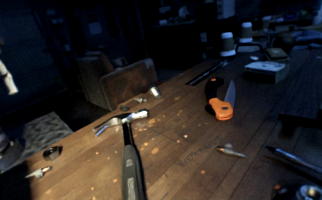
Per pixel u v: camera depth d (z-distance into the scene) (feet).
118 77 6.968
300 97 1.137
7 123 9.681
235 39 3.790
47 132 2.843
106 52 9.773
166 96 1.936
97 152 1.303
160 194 0.910
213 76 2.185
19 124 9.252
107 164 1.178
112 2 14.159
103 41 14.250
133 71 7.409
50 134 2.766
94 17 13.399
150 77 8.106
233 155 1.042
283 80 1.742
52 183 1.123
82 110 9.280
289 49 2.313
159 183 0.970
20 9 10.294
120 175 1.073
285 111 1.040
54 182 1.127
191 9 11.511
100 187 1.023
